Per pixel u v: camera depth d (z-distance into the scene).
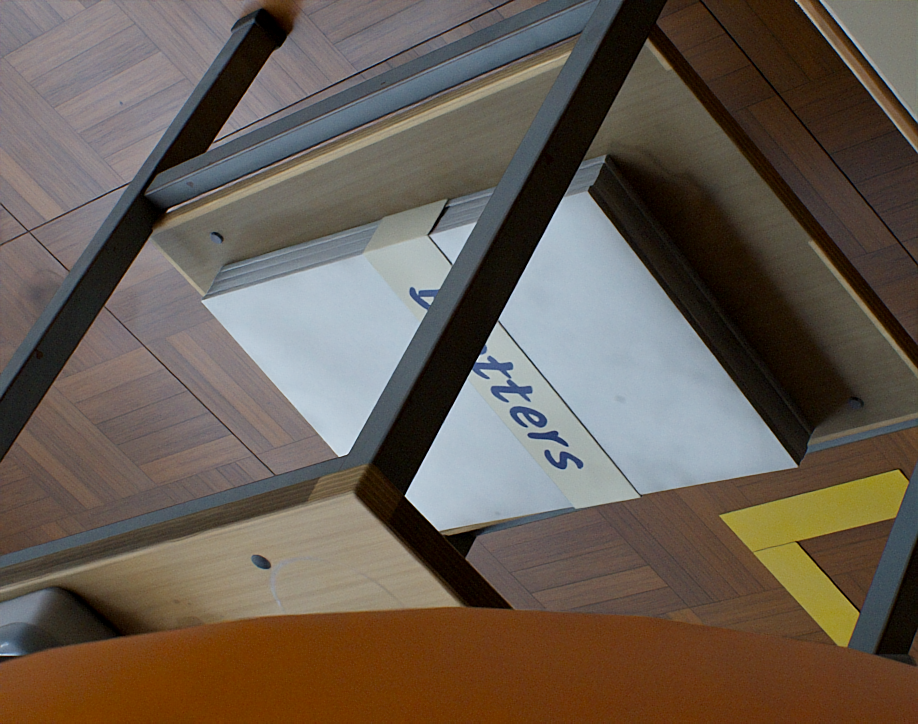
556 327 1.374
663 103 1.263
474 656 0.069
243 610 1.096
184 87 1.687
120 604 1.135
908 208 1.507
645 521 1.836
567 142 1.158
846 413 1.378
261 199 1.442
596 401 1.407
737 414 1.367
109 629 1.148
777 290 1.329
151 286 1.864
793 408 1.385
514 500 1.505
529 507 1.505
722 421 1.376
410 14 1.554
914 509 1.297
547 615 0.075
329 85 1.629
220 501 1.112
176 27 1.646
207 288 1.523
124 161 1.769
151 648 0.072
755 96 1.490
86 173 1.796
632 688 0.067
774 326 1.350
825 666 0.072
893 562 1.276
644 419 1.402
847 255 1.556
